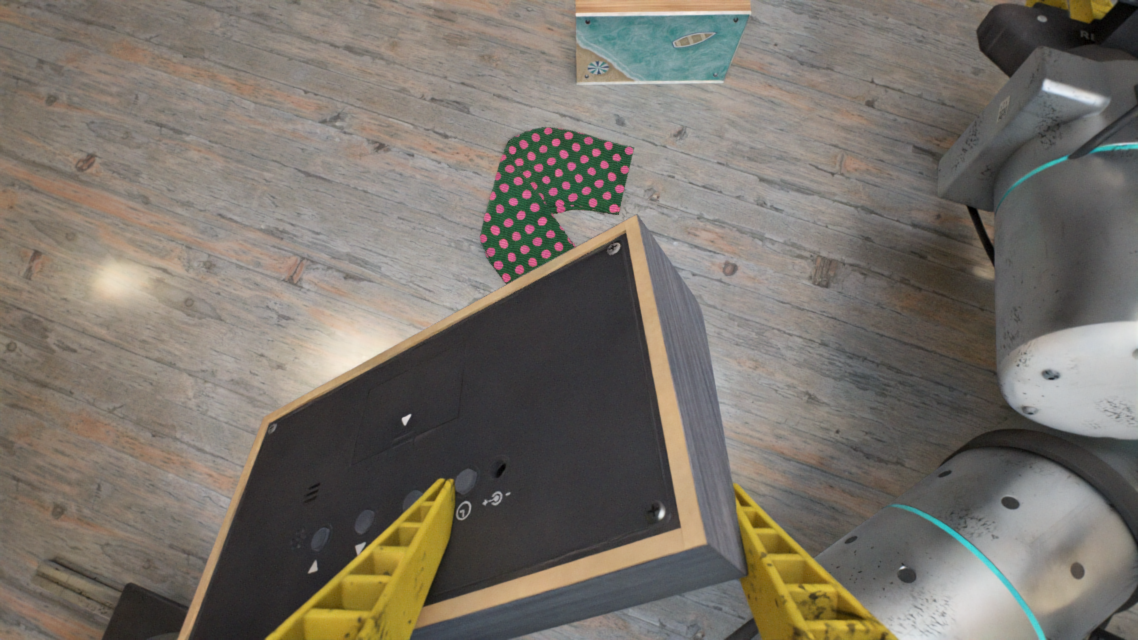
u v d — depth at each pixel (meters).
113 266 0.561
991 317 0.537
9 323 0.551
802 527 0.503
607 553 0.114
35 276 0.560
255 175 0.578
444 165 0.577
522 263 0.547
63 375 0.539
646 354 0.141
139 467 0.521
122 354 0.543
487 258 0.552
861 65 0.593
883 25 0.602
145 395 0.534
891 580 0.288
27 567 0.505
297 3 0.618
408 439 0.175
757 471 0.513
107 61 0.608
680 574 0.113
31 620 0.495
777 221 0.560
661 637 0.486
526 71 0.597
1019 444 0.319
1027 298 0.281
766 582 0.107
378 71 0.599
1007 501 0.299
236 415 0.529
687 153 0.575
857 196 0.564
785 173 0.570
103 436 0.527
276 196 0.573
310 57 0.604
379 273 0.555
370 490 0.170
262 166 0.580
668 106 0.586
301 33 0.610
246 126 0.589
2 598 0.499
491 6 0.613
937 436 0.516
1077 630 0.279
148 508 0.514
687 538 0.107
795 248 0.554
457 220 0.565
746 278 0.549
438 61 0.601
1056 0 0.400
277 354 0.540
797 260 0.551
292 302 0.550
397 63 0.601
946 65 0.591
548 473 0.136
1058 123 0.311
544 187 0.562
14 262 0.563
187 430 0.527
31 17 0.621
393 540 0.121
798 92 0.587
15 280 0.559
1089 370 0.253
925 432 0.517
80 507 0.515
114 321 0.549
